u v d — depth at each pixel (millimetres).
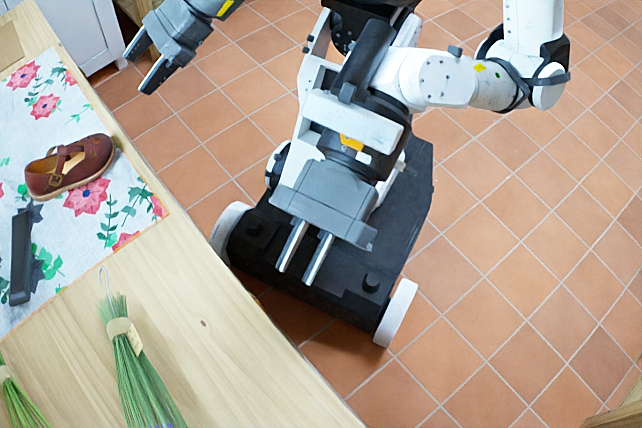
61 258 660
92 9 1574
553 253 1664
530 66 656
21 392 530
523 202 1746
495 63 655
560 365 1490
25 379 579
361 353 1483
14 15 917
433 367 1475
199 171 1727
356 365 1467
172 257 672
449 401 1431
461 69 548
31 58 844
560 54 648
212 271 667
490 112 1924
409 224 1484
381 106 523
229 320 639
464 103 570
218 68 1951
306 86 915
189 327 632
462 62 545
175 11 596
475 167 1798
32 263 653
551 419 1413
